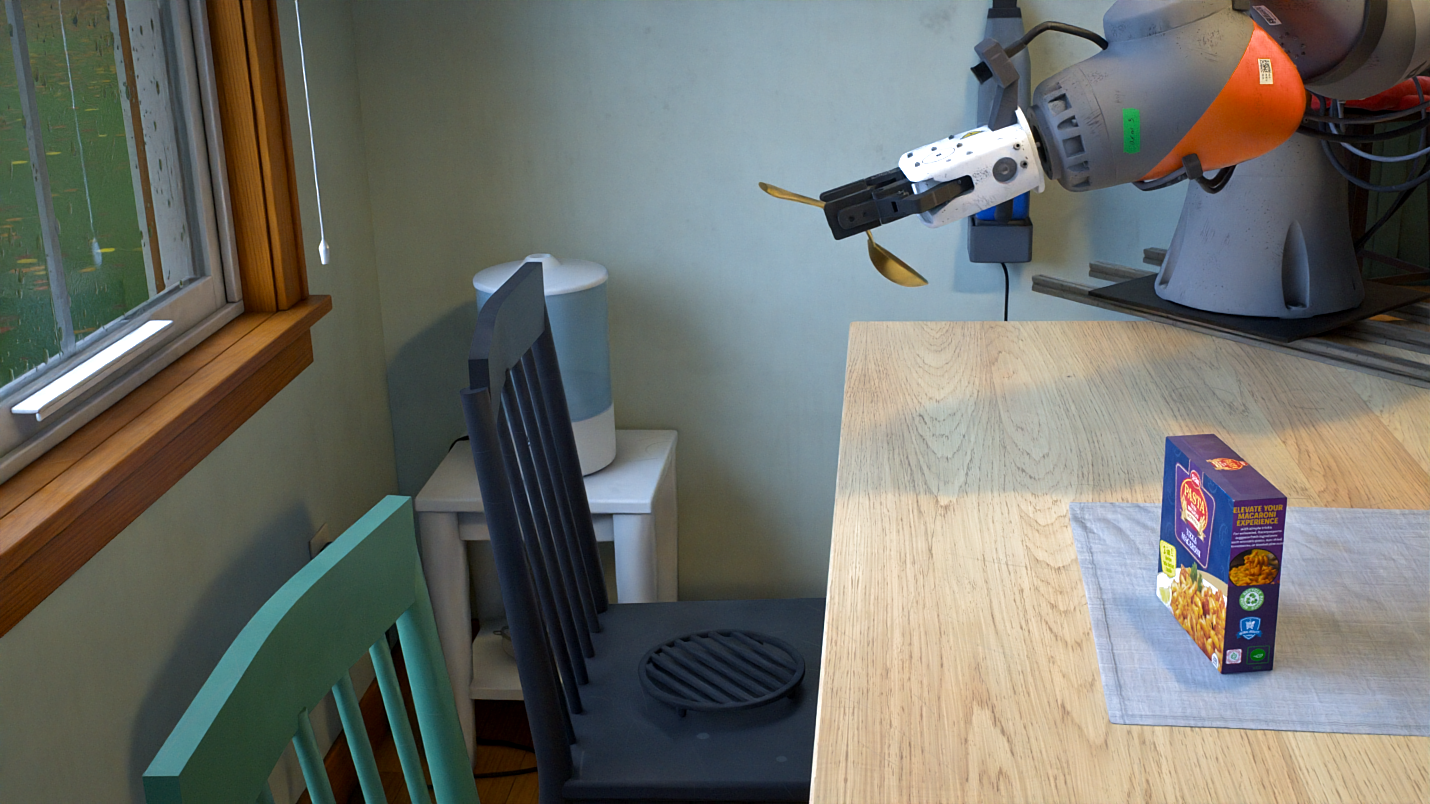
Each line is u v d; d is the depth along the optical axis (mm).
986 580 1286
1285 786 994
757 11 2376
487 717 2618
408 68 2454
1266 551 1100
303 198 2237
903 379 1783
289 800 2191
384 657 1126
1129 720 1072
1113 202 2412
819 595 2661
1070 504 1427
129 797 1728
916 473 1512
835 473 2591
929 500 1449
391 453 2637
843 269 2485
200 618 1905
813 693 1727
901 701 1107
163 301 1957
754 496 2618
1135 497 1441
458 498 2305
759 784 1564
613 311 2543
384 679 1129
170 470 1788
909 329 1969
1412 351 1824
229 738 875
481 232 2524
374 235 2542
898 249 2467
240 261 2121
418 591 1161
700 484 2620
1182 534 1185
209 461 1929
